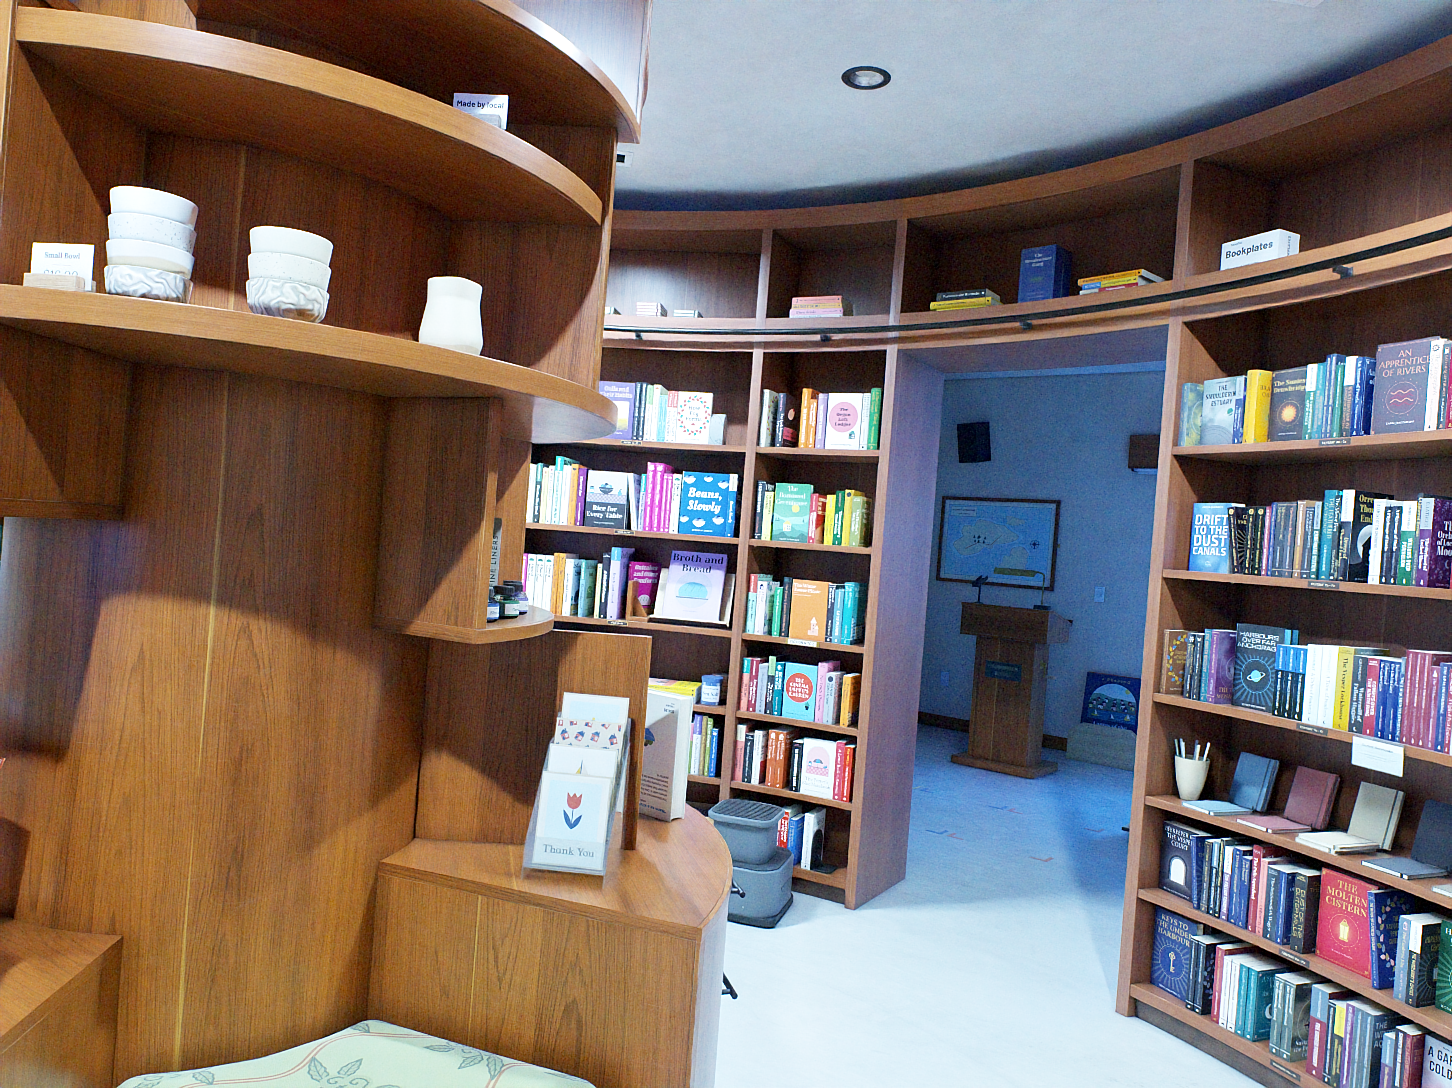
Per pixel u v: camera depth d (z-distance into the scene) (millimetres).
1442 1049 2361
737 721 4146
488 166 1390
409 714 1641
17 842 1396
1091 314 3370
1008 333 3592
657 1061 1428
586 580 4322
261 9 1325
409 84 1520
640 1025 1438
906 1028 2940
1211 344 3166
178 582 1372
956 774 6469
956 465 8233
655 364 4550
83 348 1261
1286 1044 2700
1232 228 3183
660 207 4522
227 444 1386
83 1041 1278
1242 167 3147
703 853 1749
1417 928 2393
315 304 1193
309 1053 1417
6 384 1136
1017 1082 2682
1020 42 2854
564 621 4604
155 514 1366
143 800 1369
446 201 1557
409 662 1627
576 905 1474
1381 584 2529
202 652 1383
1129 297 3268
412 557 1501
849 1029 2907
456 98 1371
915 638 4217
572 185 1497
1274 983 2742
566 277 1629
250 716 1411
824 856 4181
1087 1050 2890
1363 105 2685
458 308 1401
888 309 4213
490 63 1430
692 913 1465
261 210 1392
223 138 1361
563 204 1528
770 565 4337
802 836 4095
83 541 1370
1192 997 2962
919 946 3566
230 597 1393
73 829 1369
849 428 3975
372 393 1504
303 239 1174
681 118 3547
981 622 6765
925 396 4133
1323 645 2722
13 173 1122
